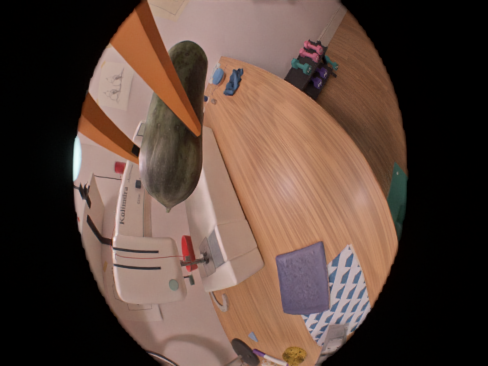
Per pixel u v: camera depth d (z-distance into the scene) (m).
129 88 0.311
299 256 0.145
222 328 0.304
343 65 0.478
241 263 0.174
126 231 0.108
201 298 0.364
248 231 0.229
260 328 0.176
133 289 0.065
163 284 0.105
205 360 0.147
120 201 0.122
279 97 0.208
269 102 0.228
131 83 0.307
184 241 0.361
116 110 0.313
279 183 0.201
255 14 0.361
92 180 0.138
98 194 0.186
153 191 0.057
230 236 0.197
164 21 0.213
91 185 0.129
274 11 0.354
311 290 0.112
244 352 0.169
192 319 0.274
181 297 0.113
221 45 0.448
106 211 0.243
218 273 0.180
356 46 0.280
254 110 0.261
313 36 0.501
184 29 0.304
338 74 0.541
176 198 0.068
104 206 0.239
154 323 0.159
